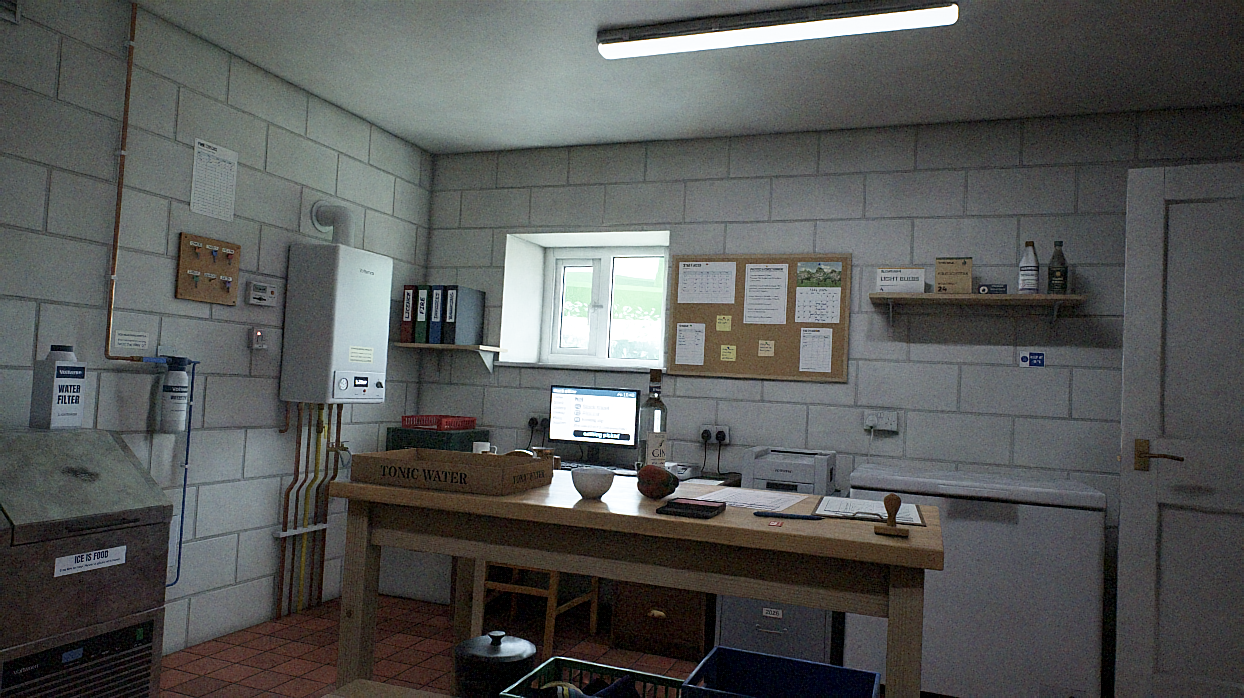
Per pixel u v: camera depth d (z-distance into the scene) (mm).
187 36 3120
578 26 2900
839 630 3482
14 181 2550
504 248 4485
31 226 2603
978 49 2919
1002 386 3556
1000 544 2975
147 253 2995
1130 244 2886
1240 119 3302
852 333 3796
